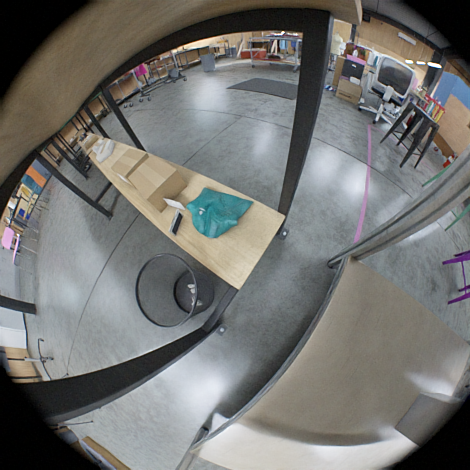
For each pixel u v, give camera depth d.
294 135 0.287
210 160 1.058
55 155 1.979
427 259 0.619
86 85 0.164
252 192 0.913
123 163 0.676
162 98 2.034
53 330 0.530
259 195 0.901
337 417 0.229
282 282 0.703
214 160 1.054
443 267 0.556
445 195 0.116
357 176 0.923
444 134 0.780
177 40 0.153
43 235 1.055
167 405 0.433
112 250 0.837
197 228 0.596
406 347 0.295
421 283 0.570
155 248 0.819
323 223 0.803
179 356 0.258
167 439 0.277
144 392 0.458
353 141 1.094
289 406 0.295
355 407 0.233
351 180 0.910
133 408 0.377
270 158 1.020
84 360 0.482
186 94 1.886
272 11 0.068
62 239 0.947
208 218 0.597
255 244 0.560
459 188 0.081
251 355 0.575
